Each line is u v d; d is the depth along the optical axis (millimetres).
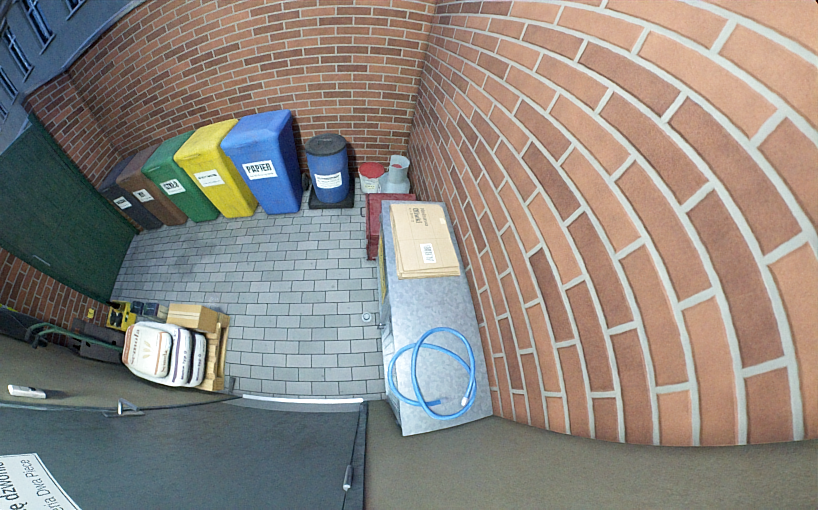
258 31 744
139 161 905
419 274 839
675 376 111
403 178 1633
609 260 272
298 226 1834
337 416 860
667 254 154
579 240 343
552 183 401
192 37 541
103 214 906
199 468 205
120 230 1194
